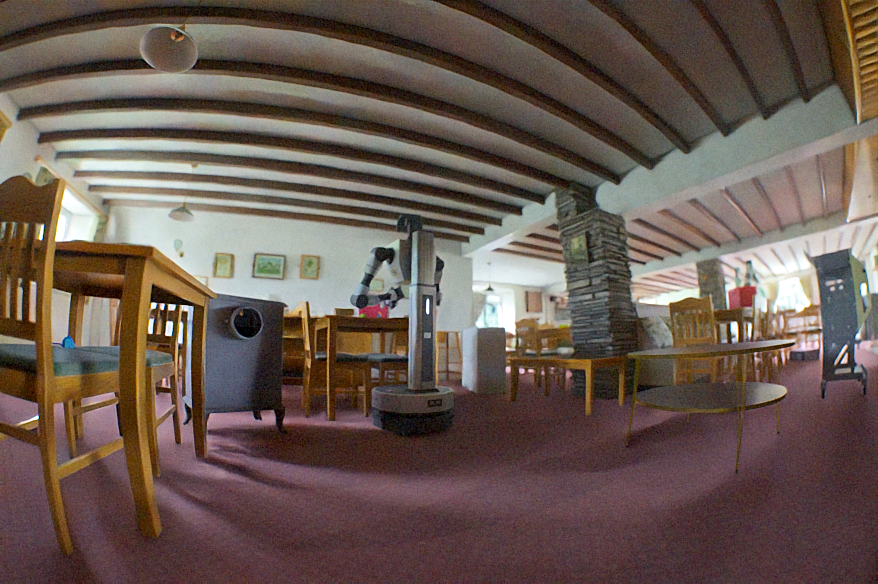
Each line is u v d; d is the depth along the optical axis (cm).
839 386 114.6
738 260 523.5
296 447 147.6
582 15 130.9
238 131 237.8
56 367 41.0
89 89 132.3
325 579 52.6
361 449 154.2
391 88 204.4
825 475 43.4
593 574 50.3
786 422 101.3
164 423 144.2
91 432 96.0
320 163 306.1
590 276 305.2
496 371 365.4
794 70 96.6
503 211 403.1
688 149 224.6
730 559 37.0
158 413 160.7
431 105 216.4
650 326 288.9
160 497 68.9
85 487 54.2
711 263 468.3
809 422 87.5
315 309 443.7
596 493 92.4
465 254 544.8
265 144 249.3
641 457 117.8
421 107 215.3
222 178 307.4
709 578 34.7
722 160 197.3
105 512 48.4
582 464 122.4
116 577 29.2
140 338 58.3
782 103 132.6
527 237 476.2
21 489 32.6
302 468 120.5
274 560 56.1
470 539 73.2
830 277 139.6
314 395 316.3
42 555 19.8
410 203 399.0
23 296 34.6
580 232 318.1
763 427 107.9
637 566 48.6
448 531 77.9
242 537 62.5
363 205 413.1
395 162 298.6
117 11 85.5
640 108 189.3
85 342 282.5
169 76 155.2
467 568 59.7
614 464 116.1
